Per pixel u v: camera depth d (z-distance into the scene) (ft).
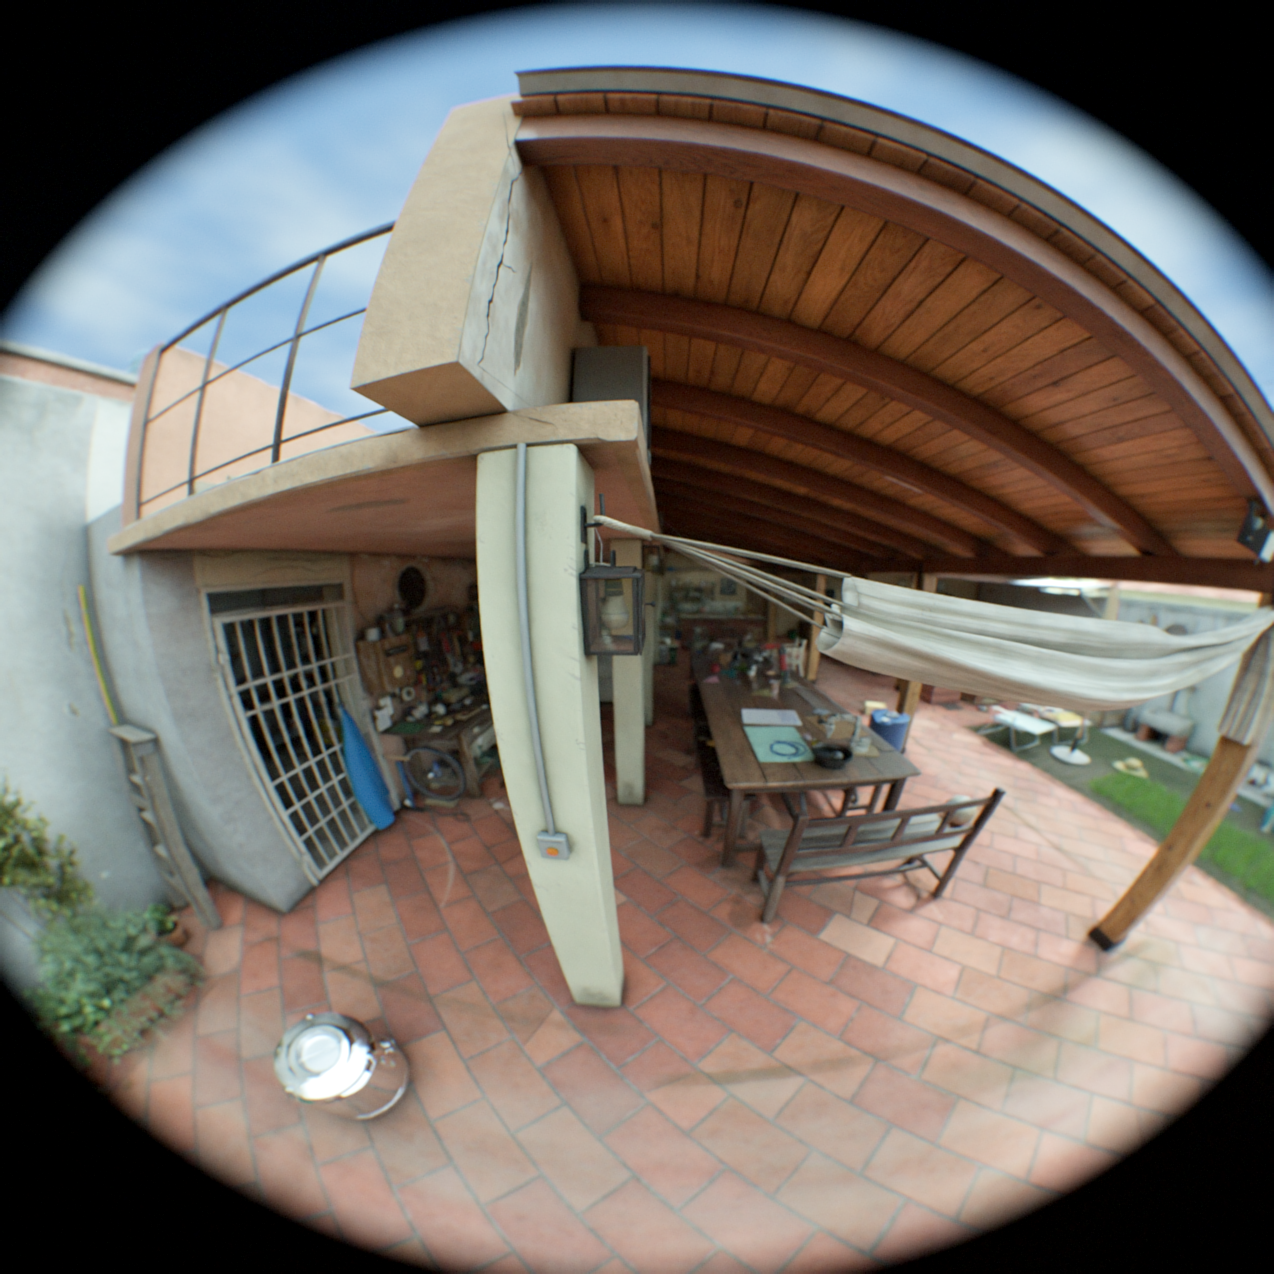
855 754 6.525
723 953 4.423
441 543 6.624
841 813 7.648
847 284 2.007
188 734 3.122
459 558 11.201
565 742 2.352
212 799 3.301
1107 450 2.341
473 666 12.446
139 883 2.500
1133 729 9.333
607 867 3.133
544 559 2.067
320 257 1.515
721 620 28.211
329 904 4.439
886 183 0.786
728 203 1.420
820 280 2.061
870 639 1.987
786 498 9.131
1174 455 1.681
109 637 2.692
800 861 4.997
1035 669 1.937
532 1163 1.166
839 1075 2.154
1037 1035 1.753
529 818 2.536
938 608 1.964
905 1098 1.616
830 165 0.778
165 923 2.264
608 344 4.015
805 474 7.035
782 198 1.265
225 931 3.018
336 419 5.285
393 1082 1.660
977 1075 1.583
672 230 1.816
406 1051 2.274
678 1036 3.001
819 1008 3.223
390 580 7.966
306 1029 1.685
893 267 1.622
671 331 3.032
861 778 5.724
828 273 1.943
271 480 1.951
